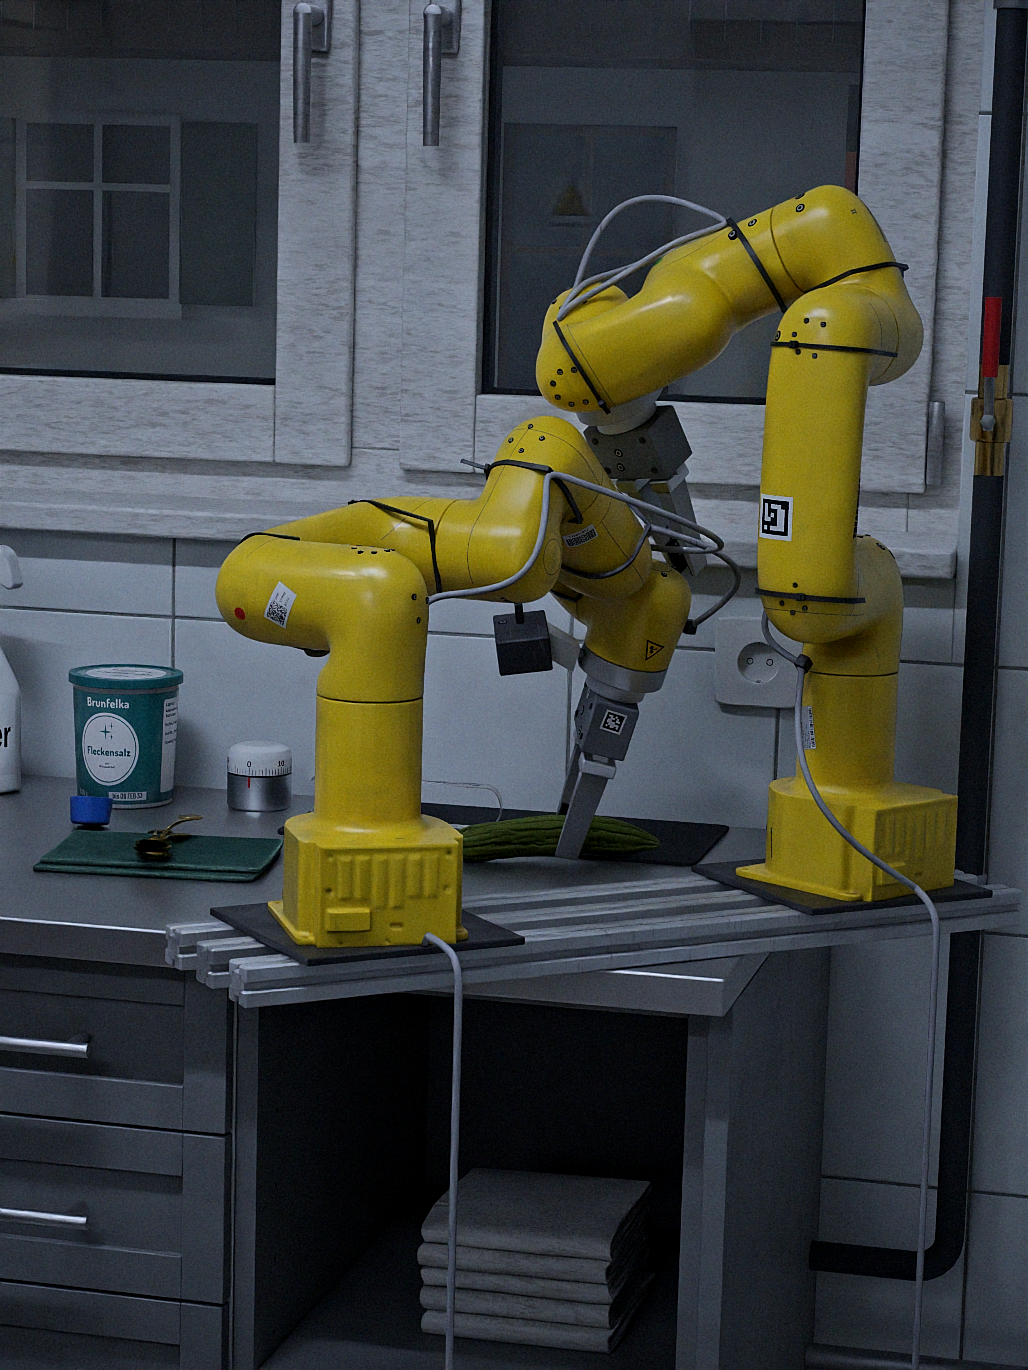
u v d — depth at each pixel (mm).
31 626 3008
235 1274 2458
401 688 2196
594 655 2587
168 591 2968
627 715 2595
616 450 2542
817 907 2349
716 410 2923
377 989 2182
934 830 2414
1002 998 2823
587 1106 2916
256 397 3034
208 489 3081
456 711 2914
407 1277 2701
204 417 3050
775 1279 2624
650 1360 2516
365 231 3003
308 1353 2510
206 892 2508
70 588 2993
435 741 2923
